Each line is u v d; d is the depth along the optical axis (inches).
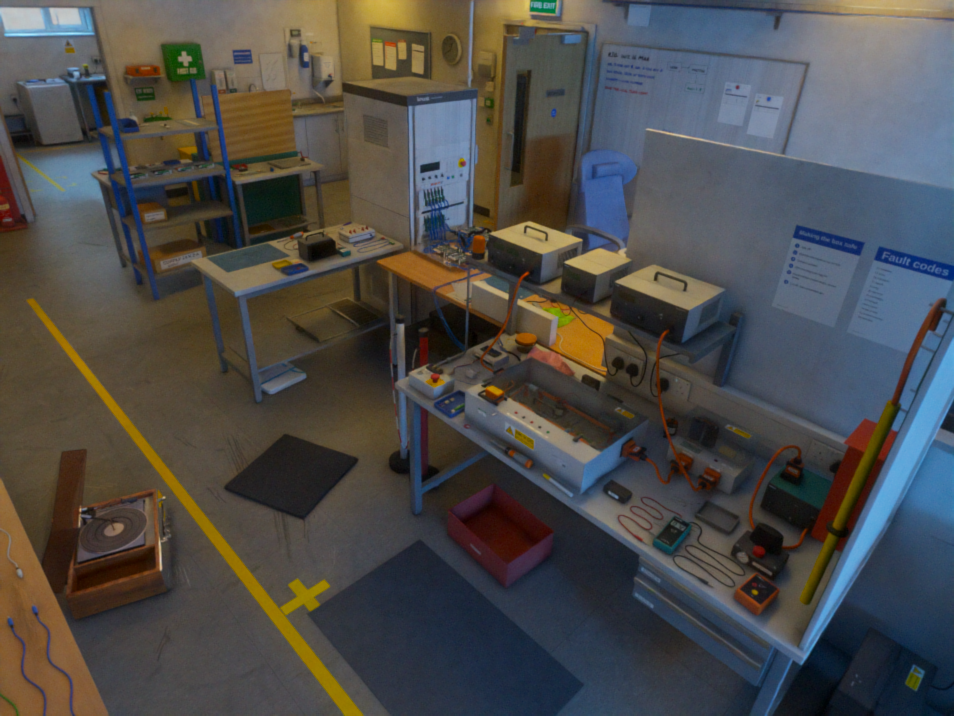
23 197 256.08
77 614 102.04
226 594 107.91
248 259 154.87
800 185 79.16
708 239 90.45
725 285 90.89
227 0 281.22
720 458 89.77
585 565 116.13
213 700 92.08
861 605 93.02
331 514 124.91
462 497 130.37
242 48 293.50
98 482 130.35
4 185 249.93
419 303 179.49
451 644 101.12
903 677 82.18
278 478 132.19
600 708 93.11
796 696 95.79
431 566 114.51
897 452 53.73
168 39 270.97
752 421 92.81
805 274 82.28
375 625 103.58
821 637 104.80
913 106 161.85
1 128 242.68
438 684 95.27
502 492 123.68
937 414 71.30
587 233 204.88
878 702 79.18
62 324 187.55
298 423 150.02
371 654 99.11
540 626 104.70
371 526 122.54
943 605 84.41
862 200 74.74
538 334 123.75
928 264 72.05
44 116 364.99
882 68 163.92
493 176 276.97
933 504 81.11
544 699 93.86
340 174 332.10
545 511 127.74
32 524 119.90
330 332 169.80
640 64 210.78
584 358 119.31
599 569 115.44
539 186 235.02
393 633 102.45
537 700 93.69
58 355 172.48
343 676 95.96
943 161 161.11
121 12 255.60
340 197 306.66
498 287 145.81
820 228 79.12
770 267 85.31
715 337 86.82
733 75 190.56
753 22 182.34
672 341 85.37
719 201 87.42
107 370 166.90
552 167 236.05
